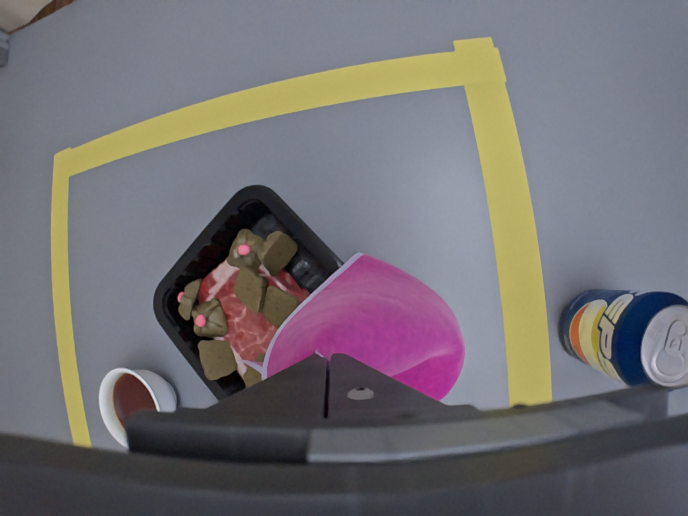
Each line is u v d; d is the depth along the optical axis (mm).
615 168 276
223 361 300
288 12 349
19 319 421
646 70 269
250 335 312
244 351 313
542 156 291
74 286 394
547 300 286
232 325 316
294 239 333
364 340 157
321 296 223
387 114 322
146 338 366
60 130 418
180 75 374
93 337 384
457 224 305
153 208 371
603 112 279
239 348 314
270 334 309
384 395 79
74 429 390
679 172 261
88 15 424
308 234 288
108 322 379
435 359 250
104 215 387
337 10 337
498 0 303
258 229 341
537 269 289
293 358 148
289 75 344
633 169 272
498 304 295
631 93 273
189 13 379
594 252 279
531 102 294
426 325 206
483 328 297
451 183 307
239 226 325
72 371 392
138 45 394
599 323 209
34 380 411
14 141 445
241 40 359
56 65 432
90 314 386
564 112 288
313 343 136
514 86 298
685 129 260
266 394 80
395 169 318
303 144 337
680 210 260
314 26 342
